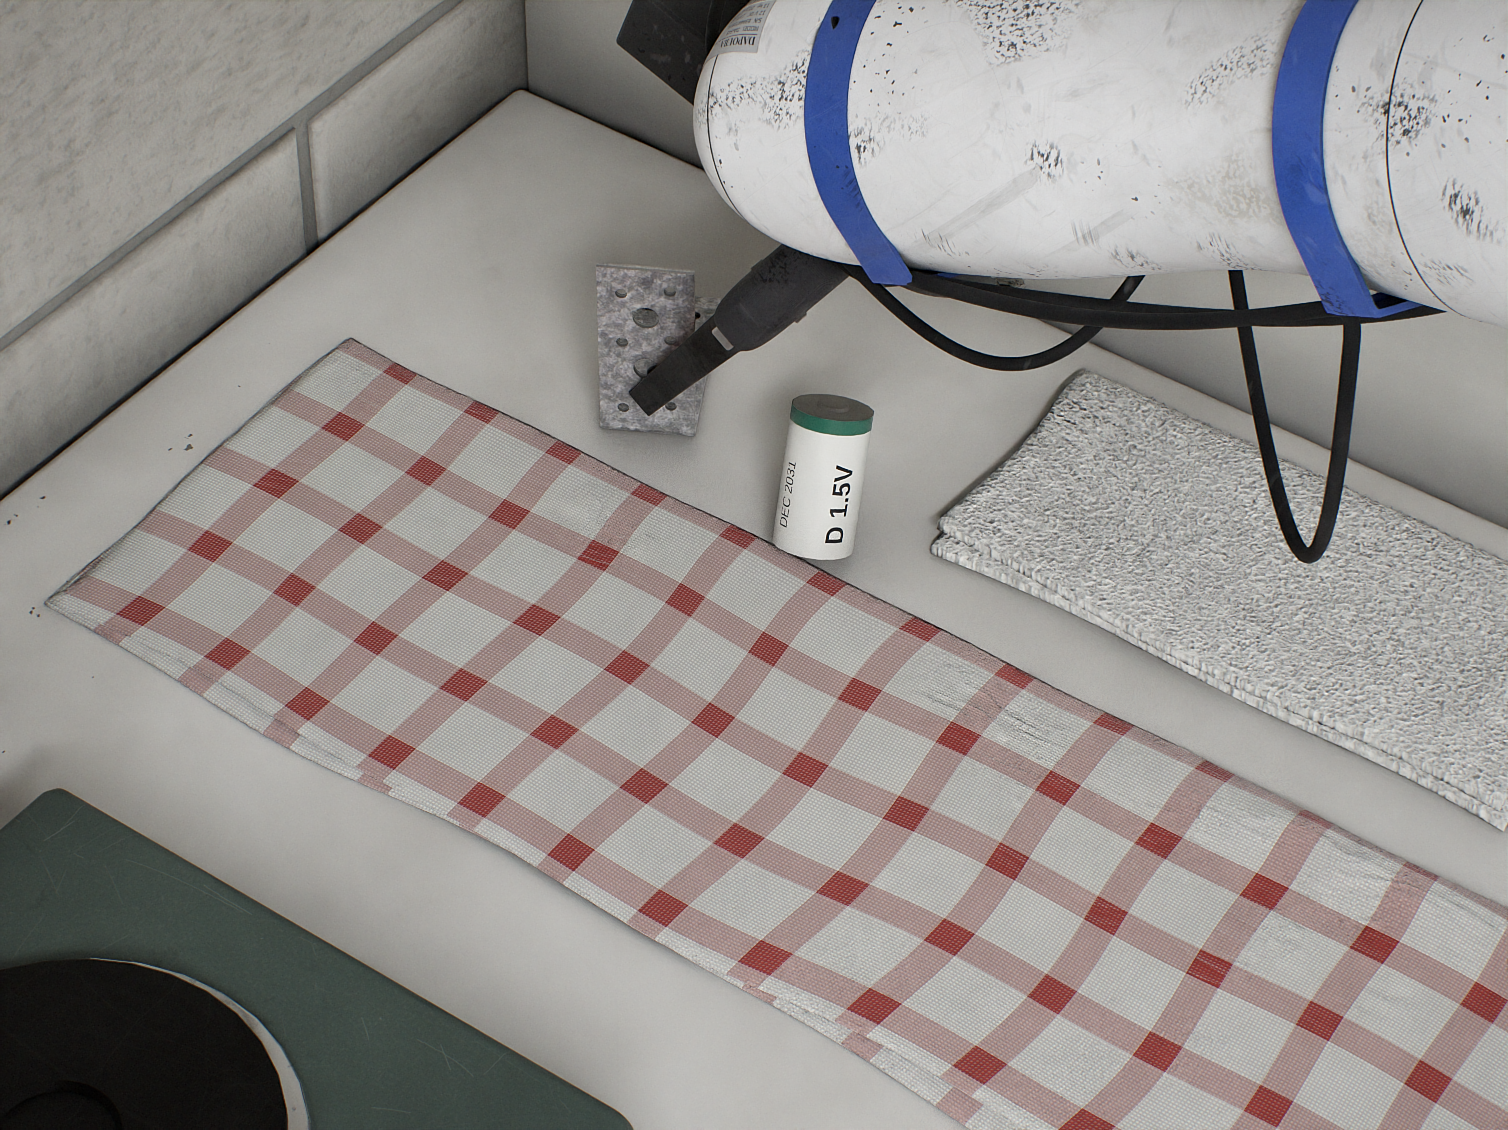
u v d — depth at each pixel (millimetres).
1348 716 1451
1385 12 1021
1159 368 1645
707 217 1687
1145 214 1095
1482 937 1376
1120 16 1096
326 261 1663
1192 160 1071
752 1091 1331
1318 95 1028
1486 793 1422
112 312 1590
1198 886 1399
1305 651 1477
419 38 1704
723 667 1480
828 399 1507
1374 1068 1338
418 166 1742
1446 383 1550
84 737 1453
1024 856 1409
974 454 1574
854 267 1361
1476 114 981
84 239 1553
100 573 1514
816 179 1174
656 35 1400
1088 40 1098
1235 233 1077
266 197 1650
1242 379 1619
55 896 1295
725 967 1368
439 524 1538
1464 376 1542
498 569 1519
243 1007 1255
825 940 1378
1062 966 1371
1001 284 1376
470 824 1417
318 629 1493
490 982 1367
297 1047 1248
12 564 1522
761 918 1385
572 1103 1232
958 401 1598
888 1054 1342
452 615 1499
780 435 1582
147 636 1488
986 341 1627
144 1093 1216
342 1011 1259
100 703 1467
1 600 1507
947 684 1474
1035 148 1108
